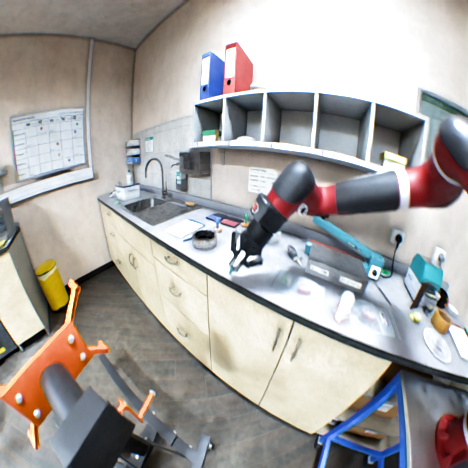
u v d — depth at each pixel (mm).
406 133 411
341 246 819
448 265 414
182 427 717
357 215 737
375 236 698
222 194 1235
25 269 767
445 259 426
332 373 449
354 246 623
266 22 633
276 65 722
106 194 1731
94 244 1710
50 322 983
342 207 385
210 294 706
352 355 389
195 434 694
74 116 1067
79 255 1533
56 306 1099
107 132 1501
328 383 470
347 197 365
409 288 487
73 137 1141
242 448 645
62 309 1137
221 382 1013
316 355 472
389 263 658
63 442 101
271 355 600
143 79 1401
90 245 1659
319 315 447
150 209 1241
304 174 345
